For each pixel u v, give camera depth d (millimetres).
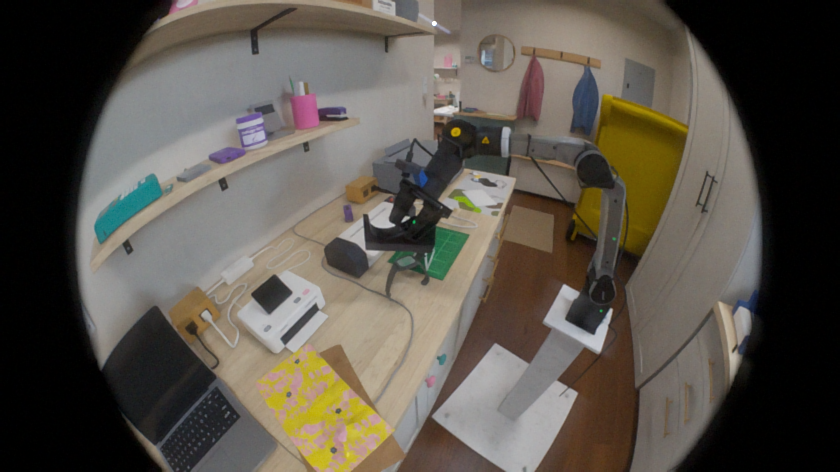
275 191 801
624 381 1005
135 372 226
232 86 529
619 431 783
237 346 485
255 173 708
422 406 743
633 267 1757
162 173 426
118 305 329
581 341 508
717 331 443
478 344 1320
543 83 2337
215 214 614
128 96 234
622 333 1264
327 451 325
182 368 332
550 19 1871
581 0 1537
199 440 269
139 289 405
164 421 250
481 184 1194
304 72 734
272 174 770
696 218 781
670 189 1276
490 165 2846
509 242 2084
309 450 323
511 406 904
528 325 1402
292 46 644
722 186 543
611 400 938
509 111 2718
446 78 6045
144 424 189
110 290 302
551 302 1534
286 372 446
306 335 524
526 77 2319
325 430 356
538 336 1332
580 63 2007
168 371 301
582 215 1864
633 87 1826
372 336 534
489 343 1321
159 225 451
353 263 656
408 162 439
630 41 1533
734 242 441
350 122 776
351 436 349
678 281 880
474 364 1221
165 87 341
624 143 1392
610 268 446
